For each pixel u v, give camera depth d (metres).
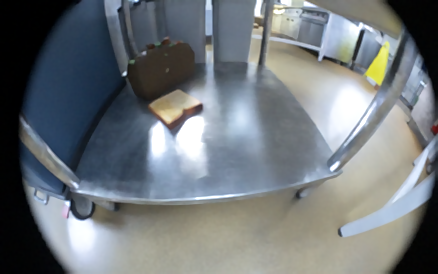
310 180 0.254
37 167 0.108
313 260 0.276
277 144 0.313
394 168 0.472
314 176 0.260
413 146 0.615
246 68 0.604
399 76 0.083
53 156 0.134
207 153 0.291
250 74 0.558
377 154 0.547
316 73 1.241
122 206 0.365
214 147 0.302
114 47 0.573
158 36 0.599
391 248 0.191
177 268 0.268
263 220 0.377
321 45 1.611
